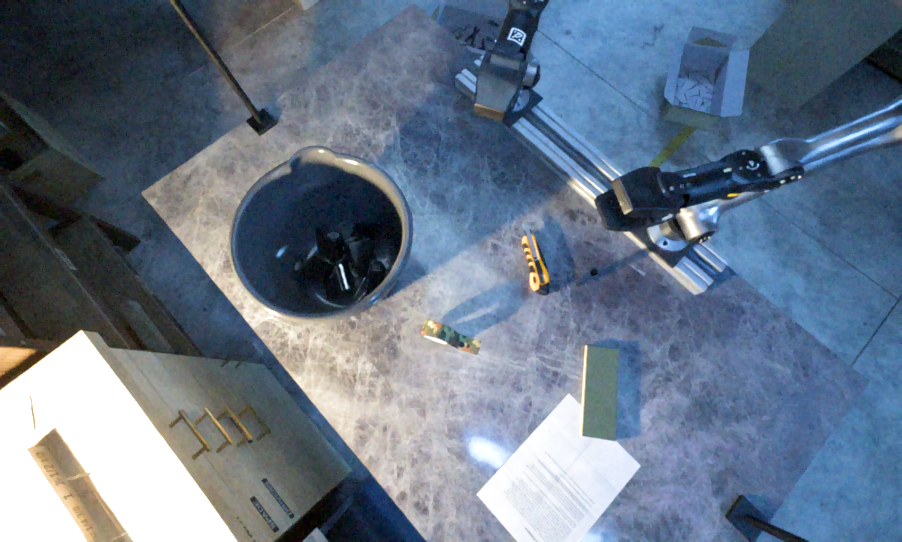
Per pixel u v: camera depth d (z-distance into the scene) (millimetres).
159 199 1031
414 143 1090
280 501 960
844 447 1653
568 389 908
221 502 752
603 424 872
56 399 775
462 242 1008
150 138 2029
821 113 2128
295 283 923
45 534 681
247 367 1446
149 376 922
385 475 852
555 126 1065
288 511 955
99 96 2096
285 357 920
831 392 915
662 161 2032
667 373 921
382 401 895
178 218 1016
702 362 930
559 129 1062
